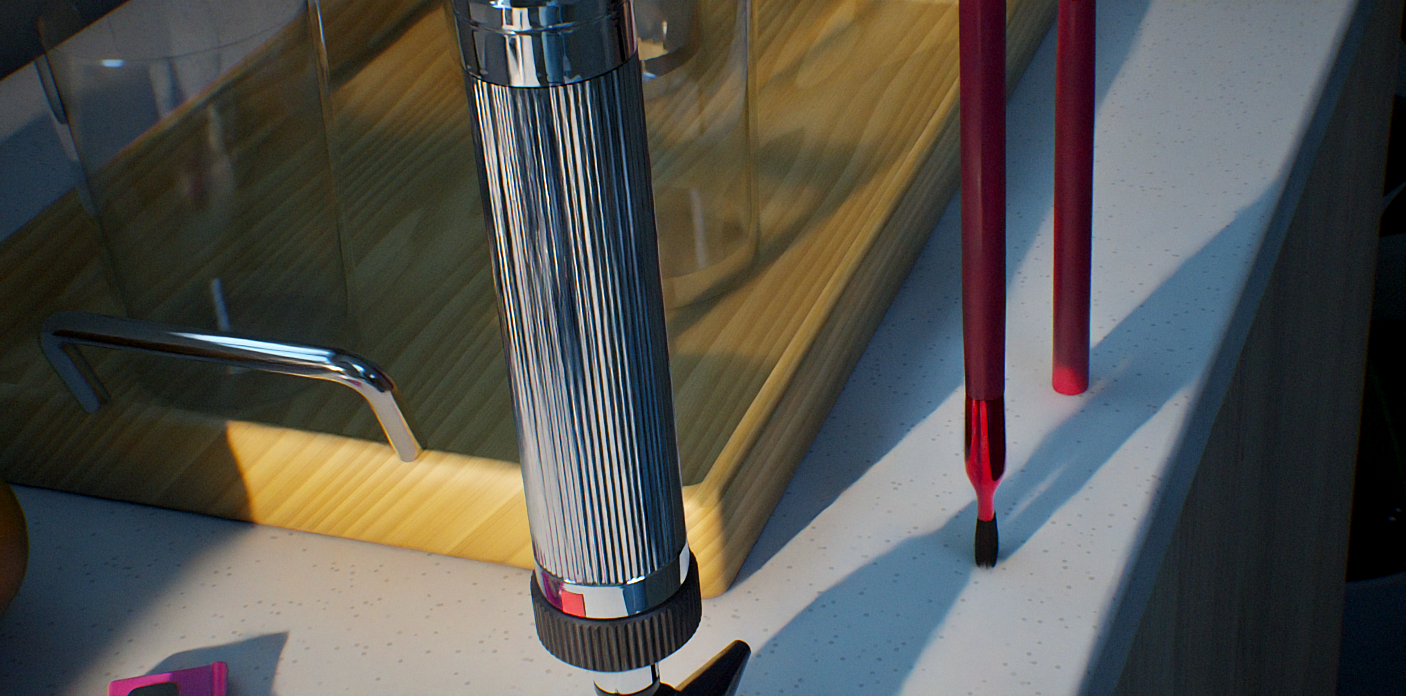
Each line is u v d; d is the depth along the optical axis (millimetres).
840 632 493
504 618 506
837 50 764
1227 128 699
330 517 534
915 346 598
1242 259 627
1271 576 864
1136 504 527
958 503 533
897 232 610
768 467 523
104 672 500
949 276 630
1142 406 564
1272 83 725
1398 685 1515
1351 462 1147
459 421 572
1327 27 760
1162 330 596
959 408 569
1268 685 909
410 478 517
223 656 502
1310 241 825
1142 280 620
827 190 672
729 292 621
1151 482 535
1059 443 552
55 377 607
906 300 620
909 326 607
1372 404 1344
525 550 516
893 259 609
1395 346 1386
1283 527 880
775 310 610
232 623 512
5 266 621
